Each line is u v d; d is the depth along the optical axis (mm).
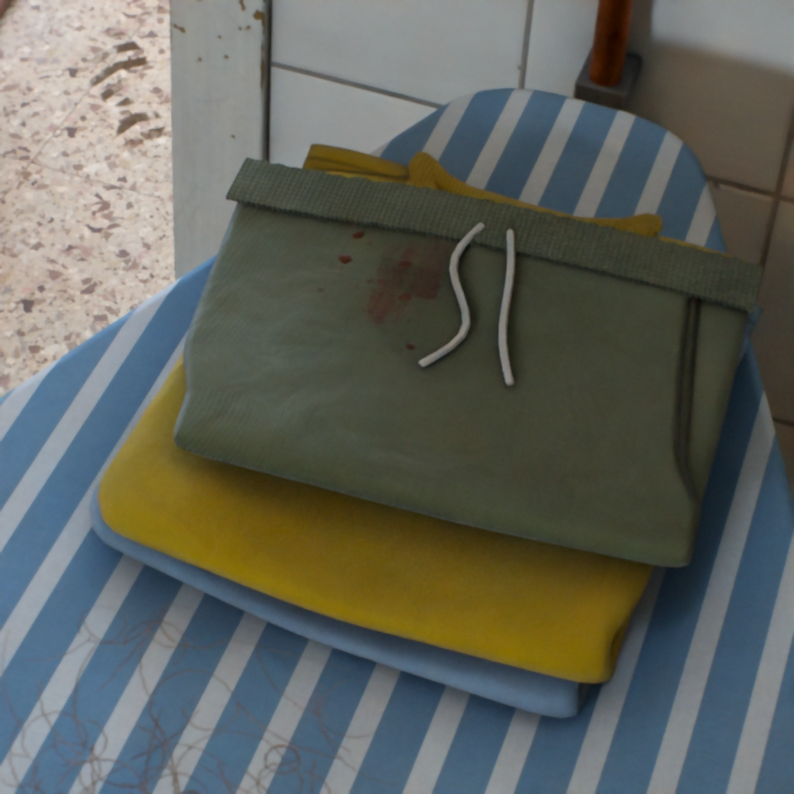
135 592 640
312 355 674
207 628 631
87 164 2263
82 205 2207
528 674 609
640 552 613
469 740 605
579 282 710
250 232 727
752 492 691
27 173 2244
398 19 1049
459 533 638
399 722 609
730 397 726
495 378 672
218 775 590
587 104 858
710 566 664
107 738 597
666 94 1021
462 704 615
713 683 627
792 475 1155
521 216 732
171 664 619
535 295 704
